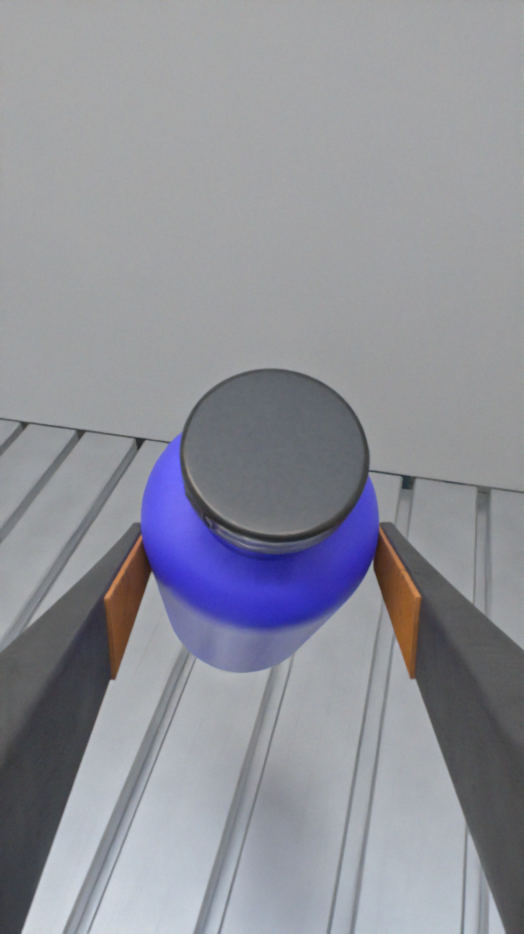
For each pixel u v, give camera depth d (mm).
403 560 144
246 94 326
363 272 372
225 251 386
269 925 256
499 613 369
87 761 312
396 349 399
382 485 456
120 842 294
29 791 84
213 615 149
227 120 337
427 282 366
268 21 302
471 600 376
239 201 364
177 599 153
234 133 340
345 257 369
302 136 332
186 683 343
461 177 325
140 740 319
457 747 101
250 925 257
